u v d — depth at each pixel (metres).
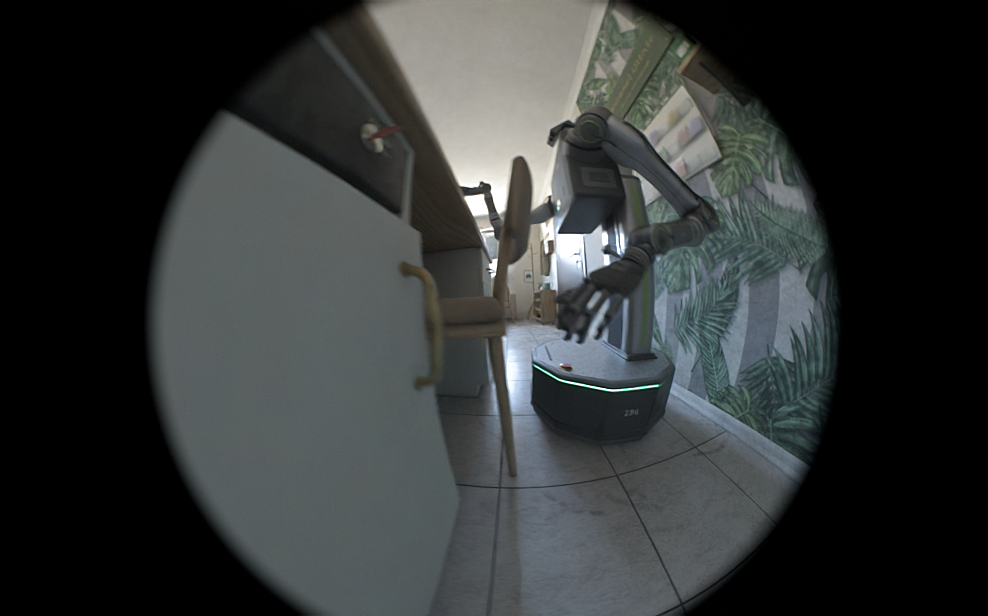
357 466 0.080
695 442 0.299
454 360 0.814
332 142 0.058
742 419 0.222
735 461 0.160
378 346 0.126
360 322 0.108
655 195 0.576
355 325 0.103
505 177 2.430
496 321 0.336
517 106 1.079
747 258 0.226
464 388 0.835
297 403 0.054
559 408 0.480
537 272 4.067
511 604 0.083
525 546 0.192
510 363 1.279
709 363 0.408
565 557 0.155
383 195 0.126
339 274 0.087
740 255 0.250
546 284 2.881
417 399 0.180
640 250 0.254
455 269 0.753
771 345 0.163
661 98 0.252
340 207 0.079
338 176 0.080
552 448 0.469
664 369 0.387
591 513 0.236
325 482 0.054
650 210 0.654
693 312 0.498
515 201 0.283
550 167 2.094
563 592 0.091
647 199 0.641
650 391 0.350
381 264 0.130
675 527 0.124
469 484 0.358
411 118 0.123
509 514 0.270
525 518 0.256
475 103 1.034
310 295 0.067
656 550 0.103
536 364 0.589
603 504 0.249
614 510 0.225
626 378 0.386
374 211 0.112
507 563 0.160
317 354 0.071
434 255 0.752
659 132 0.374
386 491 0.098
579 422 0.439
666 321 0.671
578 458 0.409
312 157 0.054
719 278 0.353
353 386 0.095
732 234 0.261
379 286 0.129
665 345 0.678
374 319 0.123
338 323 0.088
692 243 0.267
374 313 0.123
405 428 0.148
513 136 1.530
